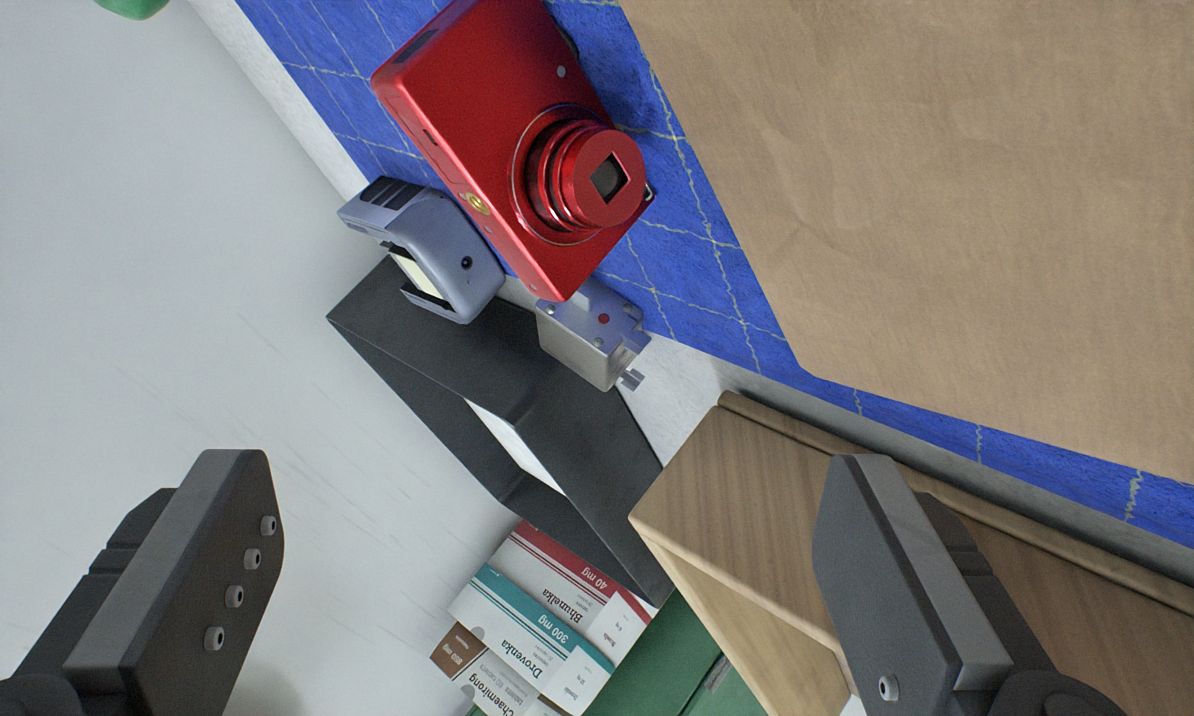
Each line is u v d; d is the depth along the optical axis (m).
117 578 0.089
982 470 0.302
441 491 0.752
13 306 0.456
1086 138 0.164
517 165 0.247
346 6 0.332
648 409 0.499
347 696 0.755
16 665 0.526
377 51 0.346
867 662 0.097
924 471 0.332
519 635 0.741
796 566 0.318
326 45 0.375
